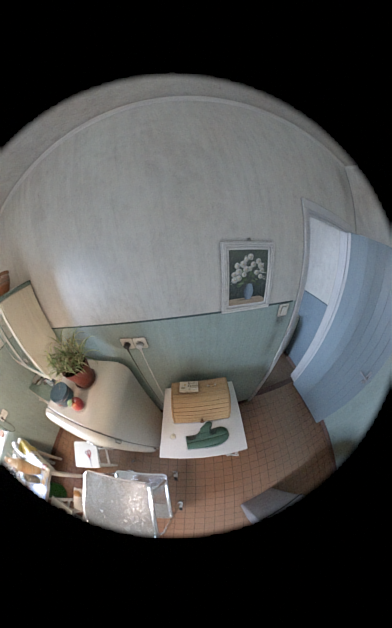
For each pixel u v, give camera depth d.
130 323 0.682
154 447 0.756
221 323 0.662
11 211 0.274
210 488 0.356
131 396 0.705
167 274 0.550
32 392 0.783
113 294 0.604
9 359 0.617
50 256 0.498
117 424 0.466
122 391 0.631
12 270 0.515
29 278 0.558
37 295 0.623
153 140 0.245
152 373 0.907
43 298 0.632
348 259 0.355
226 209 0.404
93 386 0.581
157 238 0.479
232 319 0.648
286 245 0.438
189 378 0.926
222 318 0.647
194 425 0.623
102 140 0.208
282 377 1.339
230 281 0.544
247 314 0.630
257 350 0.768
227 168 0.307
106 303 0.630
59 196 0.341
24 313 0.493
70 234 0.453
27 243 0.437
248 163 0.272
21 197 0.253
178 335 0.709
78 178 0.312
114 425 0.444
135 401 0.735
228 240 0.467
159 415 1.130
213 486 0.373
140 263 0.530
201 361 0.816
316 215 0.330
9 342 0.480
